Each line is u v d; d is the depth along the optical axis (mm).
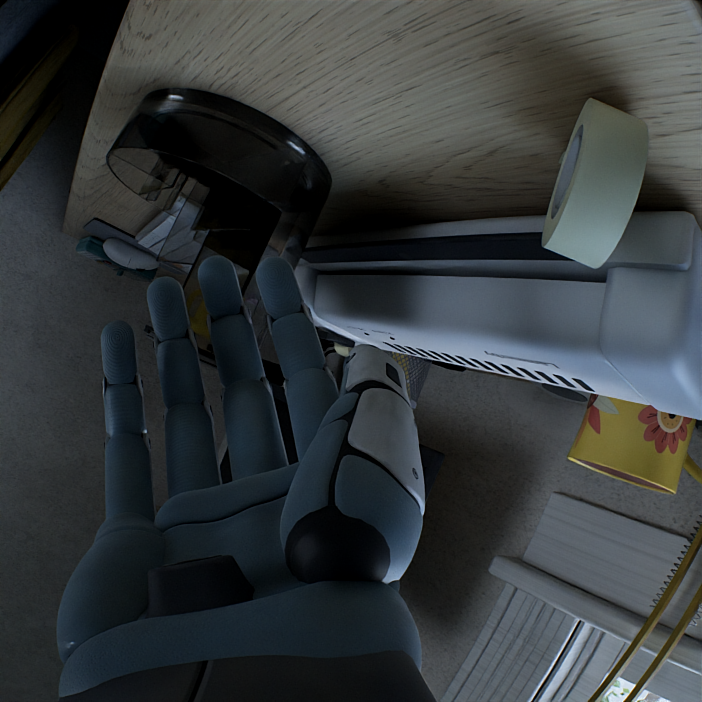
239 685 51
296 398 162
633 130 119
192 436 153
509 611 560
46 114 653
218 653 59
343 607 66
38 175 1056
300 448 148
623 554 476
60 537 1191
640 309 170
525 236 200
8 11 334
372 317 336
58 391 1162
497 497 673
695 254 157
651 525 478
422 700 52
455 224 269
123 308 1230
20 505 1124
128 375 156
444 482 760
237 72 210
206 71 217
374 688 52
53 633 1183
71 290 1151
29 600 1142
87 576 83
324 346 1032
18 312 1082
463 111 181
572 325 207
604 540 503
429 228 286
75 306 1162
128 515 120
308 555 77
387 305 322
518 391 717
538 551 568
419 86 176
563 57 127
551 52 127
